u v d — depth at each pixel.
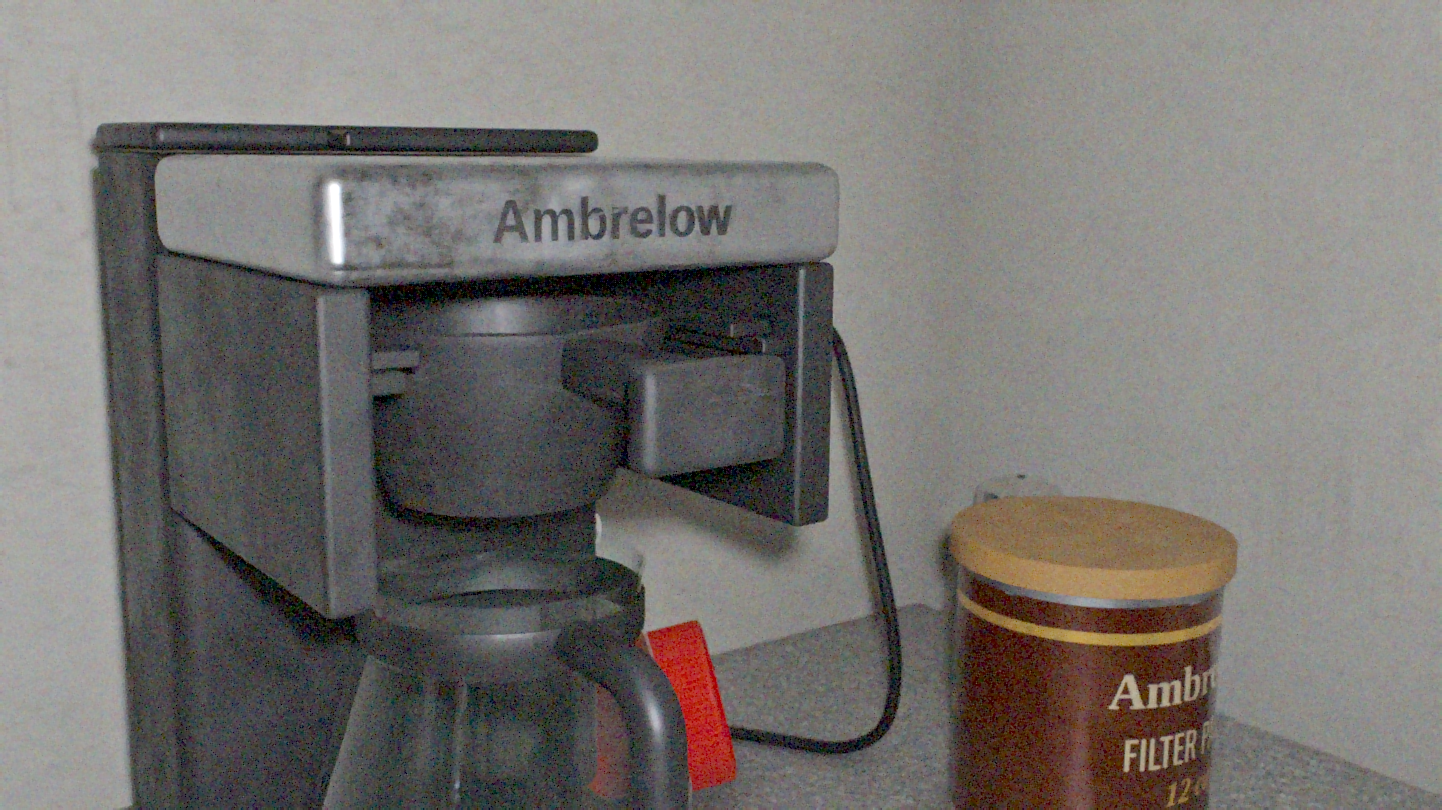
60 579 0.699
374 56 0.756
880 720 0.785
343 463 0.397
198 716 0.542
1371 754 0.821
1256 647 0.874
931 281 1.033
